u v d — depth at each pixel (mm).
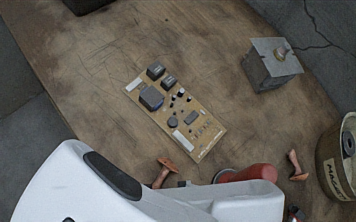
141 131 373
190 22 441
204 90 397
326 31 333
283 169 365
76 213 98
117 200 92
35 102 1307
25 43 413
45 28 424
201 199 183
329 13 298
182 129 370
